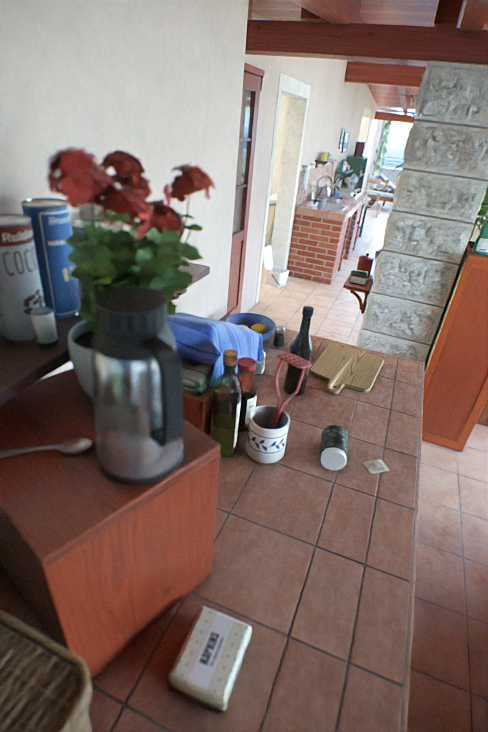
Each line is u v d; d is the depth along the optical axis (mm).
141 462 529
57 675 431
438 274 2350
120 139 925
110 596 571
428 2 1982
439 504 2339
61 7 693
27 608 711
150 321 455
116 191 498
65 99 757
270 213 6456
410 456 1144
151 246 583
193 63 1105
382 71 5560
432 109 2014
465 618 1780
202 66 1149
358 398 1371
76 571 493
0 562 778
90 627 565
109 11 791
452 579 1940
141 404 488
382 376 1504
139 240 568
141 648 675
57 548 458
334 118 5824
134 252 561
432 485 2464
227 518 918
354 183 7403
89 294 543
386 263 2438
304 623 733
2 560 745
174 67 1033
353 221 6208
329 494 1001
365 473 1073
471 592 1888
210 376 1090
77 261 477
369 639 718
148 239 604
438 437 2763
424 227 2273
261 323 1704
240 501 960
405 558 865
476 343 2397
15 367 607
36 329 637
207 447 620
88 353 590
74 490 529
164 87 1019
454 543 2117
